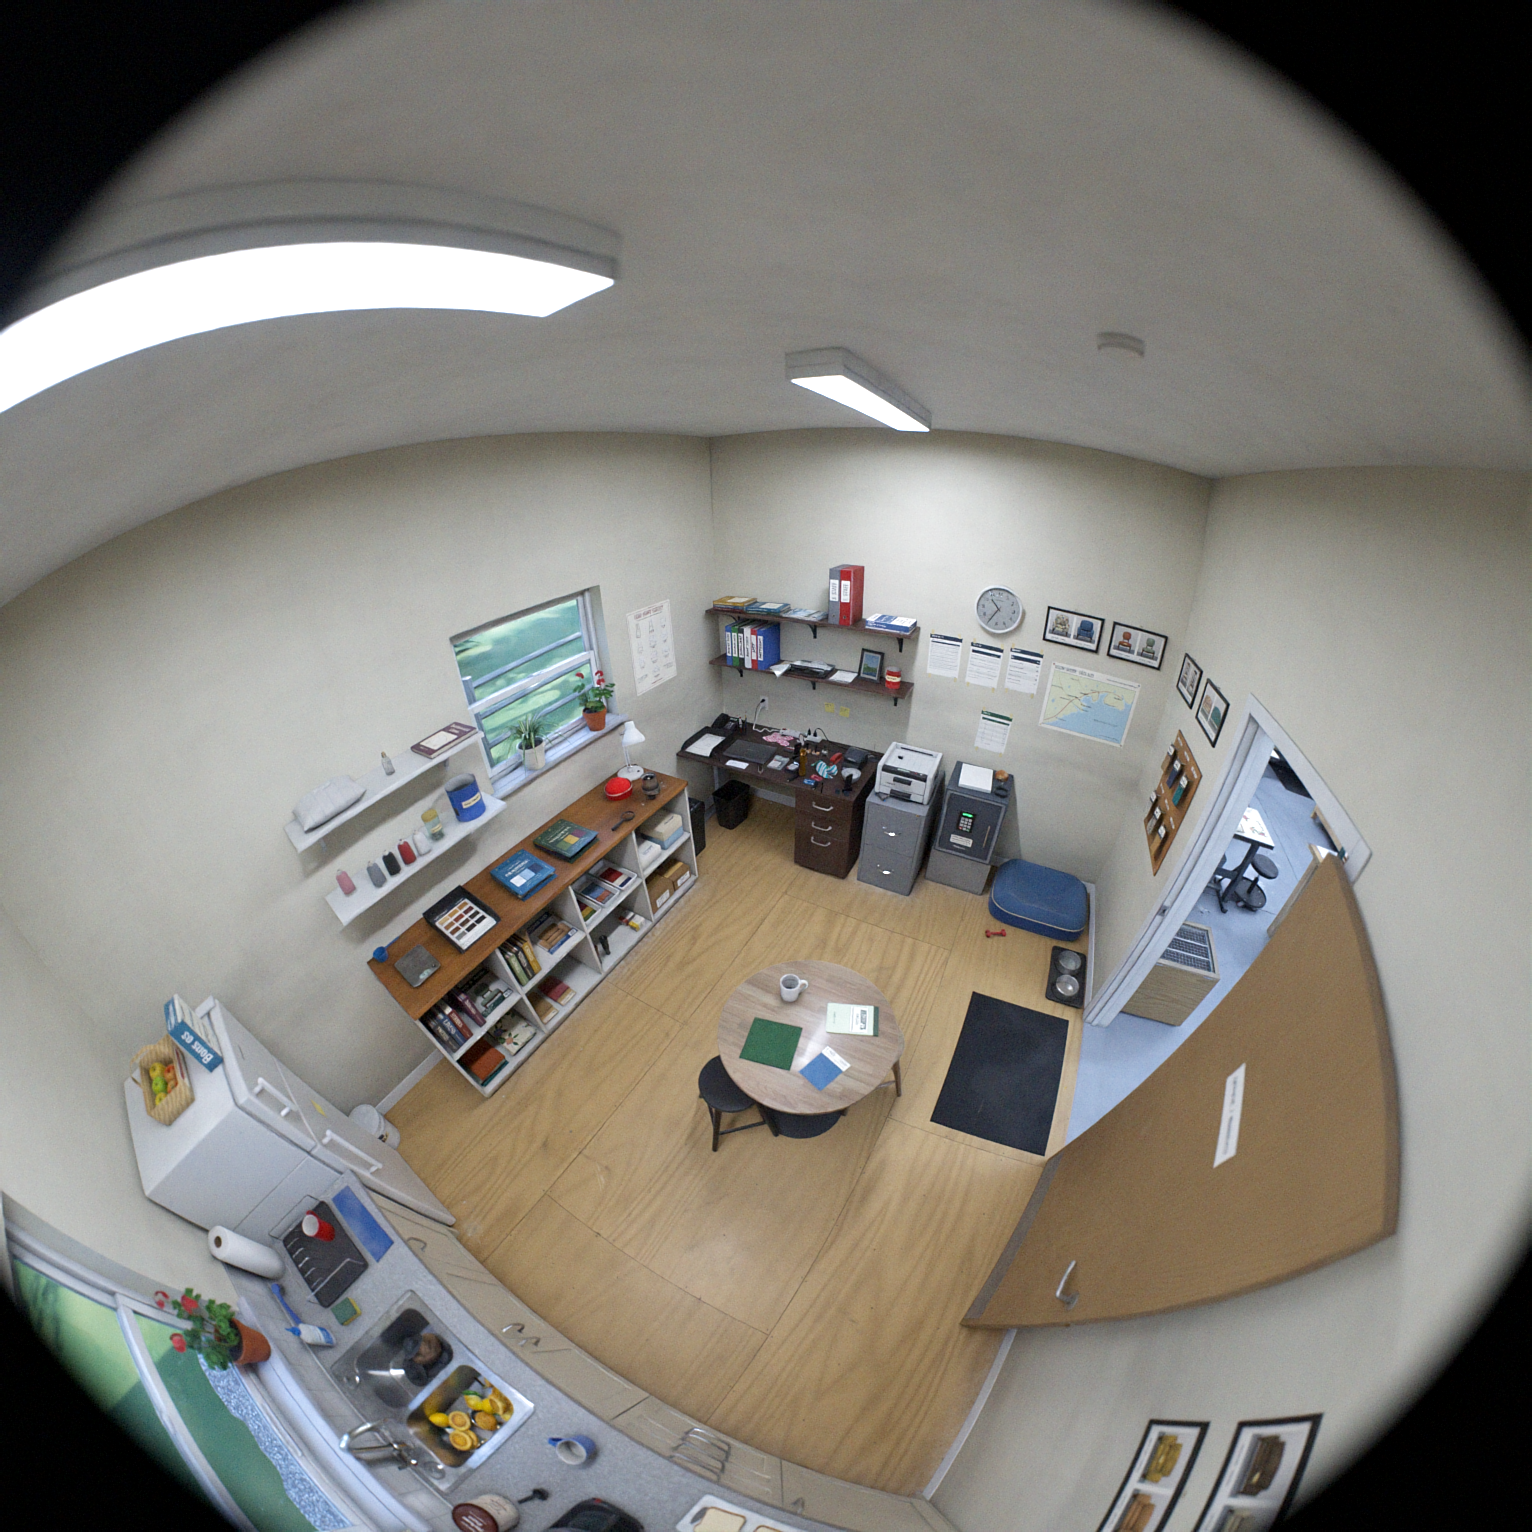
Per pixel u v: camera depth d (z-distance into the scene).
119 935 0.783
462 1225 1.581
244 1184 0.703
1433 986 0.279
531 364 0.933
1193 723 1.947
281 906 1.472
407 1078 2.146
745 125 0.189
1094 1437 0.327
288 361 0.406
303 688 1.419
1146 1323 0.552
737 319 0.815
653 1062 2.467
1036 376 1.005
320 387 0.579
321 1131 1.110
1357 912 0.529
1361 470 0.482
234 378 0.344
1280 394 0.442
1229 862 3.400
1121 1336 0.593
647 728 3.437
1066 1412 0.492
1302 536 0.884
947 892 3.465
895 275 0.553
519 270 0.353
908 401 1.570
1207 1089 0.839
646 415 1.970
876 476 2.685
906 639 3.170
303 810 1.398
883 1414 0.918
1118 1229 0.809
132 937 0.838
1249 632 1.361
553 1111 2.184
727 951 3.121
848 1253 1.592
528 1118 2.134
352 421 0.890
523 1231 1.620
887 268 0.529
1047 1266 1.015
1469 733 0.265
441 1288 0.822
